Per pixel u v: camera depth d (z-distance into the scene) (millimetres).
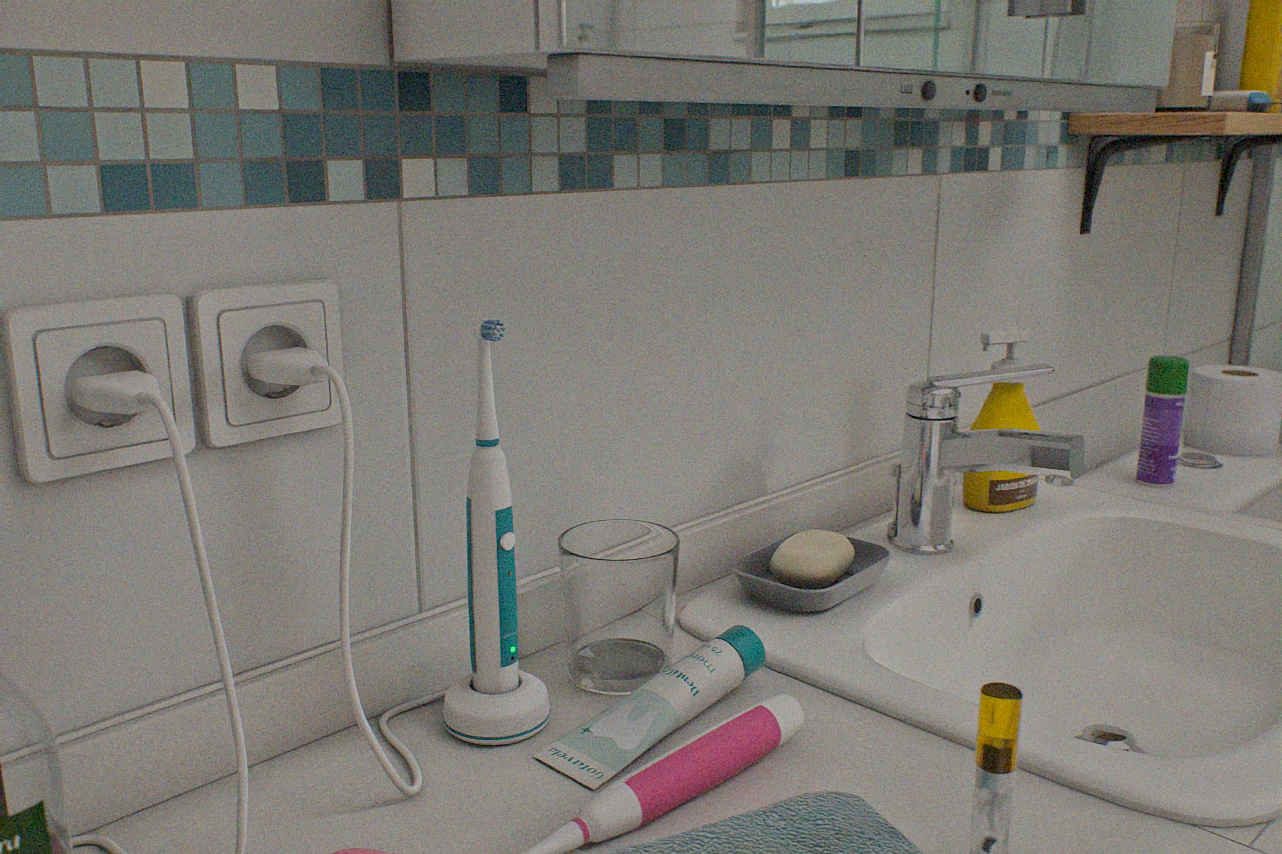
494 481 671
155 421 596
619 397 847
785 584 884
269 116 620
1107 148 1297
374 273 683
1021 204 1223
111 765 609
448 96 697
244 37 603
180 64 582
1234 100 1274
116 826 613
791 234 956
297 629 689
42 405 557
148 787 626
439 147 699
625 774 663
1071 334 1363
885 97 774
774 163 924
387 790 647
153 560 618
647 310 852
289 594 681
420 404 723
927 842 600
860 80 751
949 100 830
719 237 894
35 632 581
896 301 1085
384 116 669
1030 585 1045
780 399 985
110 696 615
